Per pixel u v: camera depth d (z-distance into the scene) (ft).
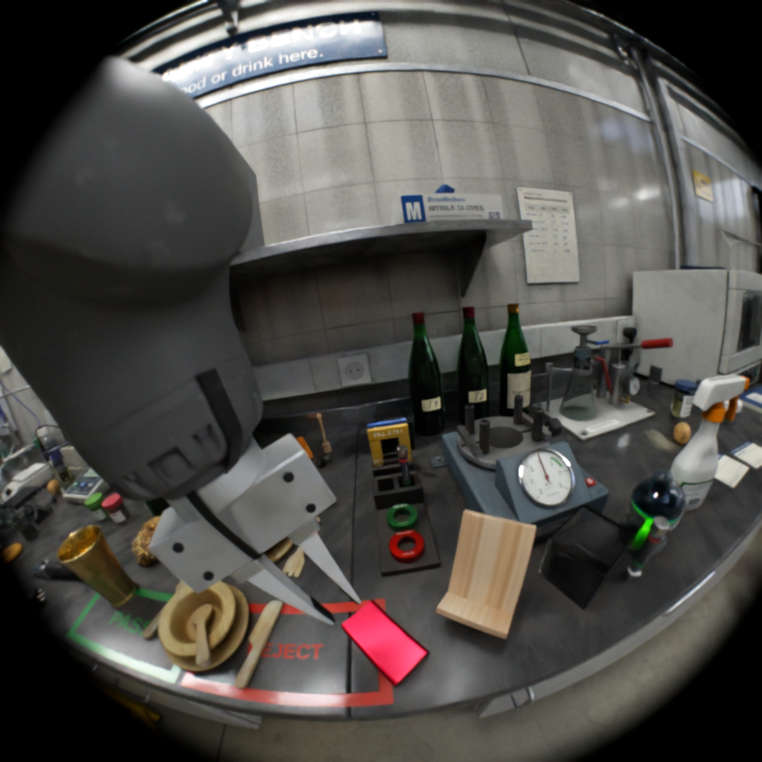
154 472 0.253
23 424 2.185
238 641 0.656
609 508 1.054
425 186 2.061
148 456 0.243
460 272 2.253
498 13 1.392
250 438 0.431
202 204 0.207
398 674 0.563
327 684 0.555
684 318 1.790
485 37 1.533
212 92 1.523
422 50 1.591
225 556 0.367
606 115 1.839
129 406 0.225
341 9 1.331
